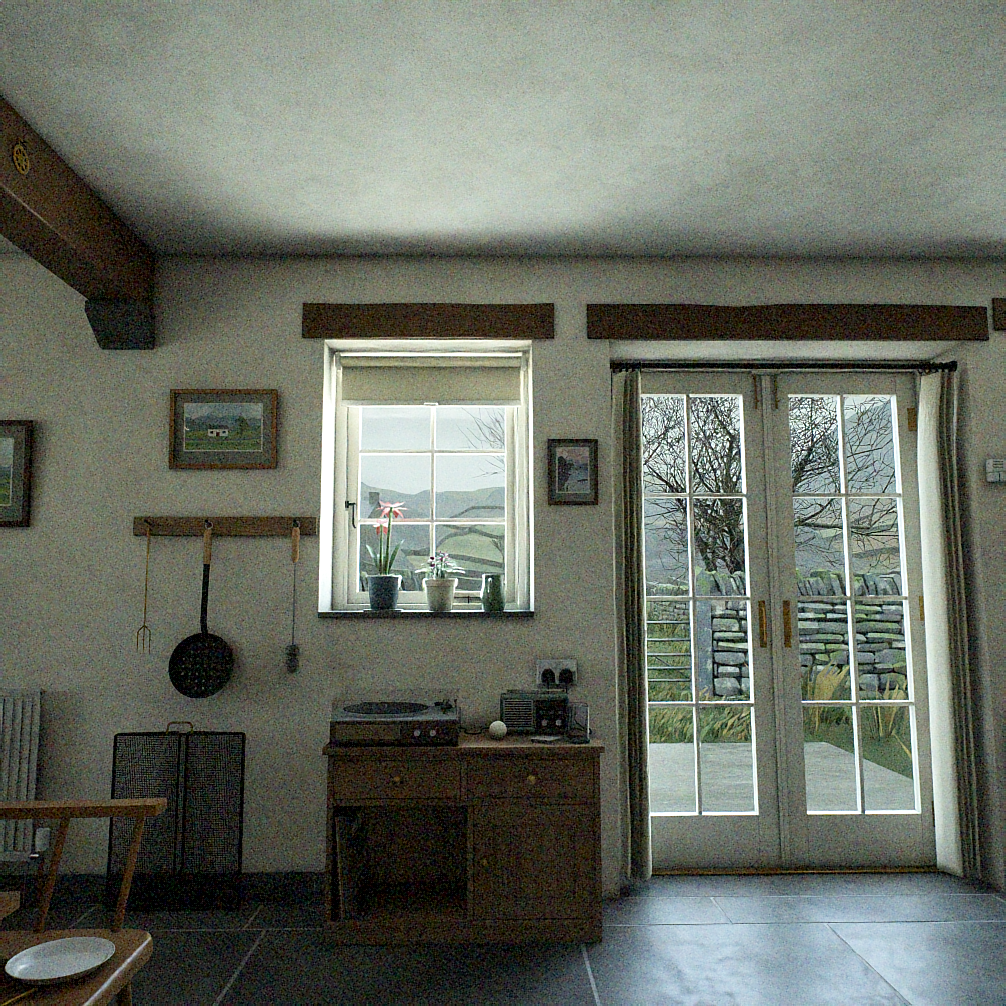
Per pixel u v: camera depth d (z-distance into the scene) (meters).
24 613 3.036
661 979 2.330
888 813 3.287
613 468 3.255
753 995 2.235
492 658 3.049
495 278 3.221
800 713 3.325
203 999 2.223
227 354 3.165
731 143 2.431
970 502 3.197
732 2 1.852
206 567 3.011
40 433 3.115
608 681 3.048
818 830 3.273
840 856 3.263
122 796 2.904
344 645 3.045
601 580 3.091
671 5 1.861
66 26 1.923
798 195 2.749
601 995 2.238
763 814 3.276
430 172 2.591
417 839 2.946
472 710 3.026
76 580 3.054
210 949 2.538
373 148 2.451
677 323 3.197
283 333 3.179
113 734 2.992
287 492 3.107
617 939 2.601
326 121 2.311
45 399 3.131
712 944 2.562
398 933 2.574
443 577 3.203
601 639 3.065
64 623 3.034
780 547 3.402
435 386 3.357
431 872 2.934
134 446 3.116
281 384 3.155
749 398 3.474
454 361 3.332
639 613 3.160
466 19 1.904
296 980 2.332
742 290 3.234
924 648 3.365
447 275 3.218
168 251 3.178
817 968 2.395
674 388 3.473
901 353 3.384
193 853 2.907
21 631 3.028
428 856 2.940
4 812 1.636
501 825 2.623
